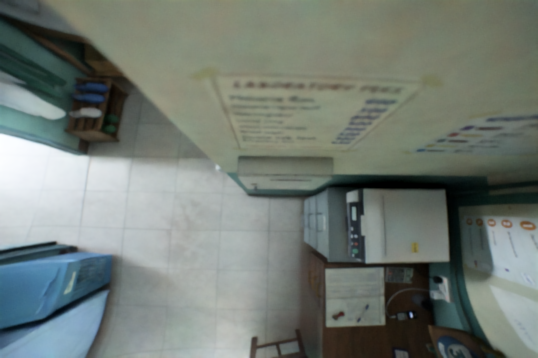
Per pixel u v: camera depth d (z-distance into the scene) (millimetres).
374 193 1096
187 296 2182
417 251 1045
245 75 347
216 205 2346
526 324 1024
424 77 335
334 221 1323
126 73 340
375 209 1082
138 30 259
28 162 2411
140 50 290
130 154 2437
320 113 472
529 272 962
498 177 1080
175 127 2496
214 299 2180
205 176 2400
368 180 1317
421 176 1169
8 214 2310
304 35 265
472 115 460
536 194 913
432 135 585
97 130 2127
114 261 2233
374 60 306
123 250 2255
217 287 2201
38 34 1968
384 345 1434
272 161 809
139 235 2284
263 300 2183
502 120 480
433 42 270
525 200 941
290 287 2208
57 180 2377
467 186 1265
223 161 904
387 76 340
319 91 389
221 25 250
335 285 1487
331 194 1352
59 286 1653
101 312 2054
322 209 1470
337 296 1477
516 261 987
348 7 226
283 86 376
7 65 1724
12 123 1772
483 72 327
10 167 2399
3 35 1874
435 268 1488
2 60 1728
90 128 2156
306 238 2093
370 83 361
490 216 1075
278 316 2156
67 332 1802
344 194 1353
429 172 1064
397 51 285
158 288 2192
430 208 1082
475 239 1151
